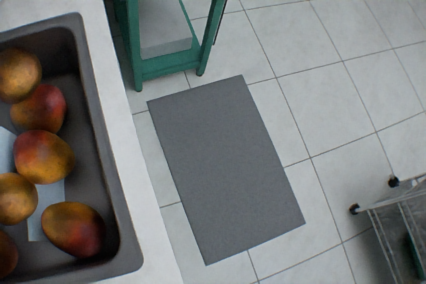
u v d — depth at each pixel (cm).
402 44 199.3
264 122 166.2
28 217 68.1
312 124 168.9
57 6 72.4
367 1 209.4
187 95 166.2
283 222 148.0
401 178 163.3
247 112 166.4
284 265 141.1
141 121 159.2
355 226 151.0
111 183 59.3
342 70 184.0
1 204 60.0
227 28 184.7
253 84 173.4
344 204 154.8
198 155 155.6
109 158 61.0
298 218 149.4
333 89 178.4
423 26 210.2
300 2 199.4
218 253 139.9
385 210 139.1
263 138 162.3
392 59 192.9
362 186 159.3
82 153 80.4
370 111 176.3
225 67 175.2
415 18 211.7
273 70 178.0
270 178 155.3
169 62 155.6
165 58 156.1
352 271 142.3
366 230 150.8
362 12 204.4
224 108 165.8
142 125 158.5
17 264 68.0
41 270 67.6
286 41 186.4
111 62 68.5
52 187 76.1
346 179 159.8
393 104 180.2
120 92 66.3
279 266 140.8
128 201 58.7
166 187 149.1
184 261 137.7
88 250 63.6
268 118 167.3
